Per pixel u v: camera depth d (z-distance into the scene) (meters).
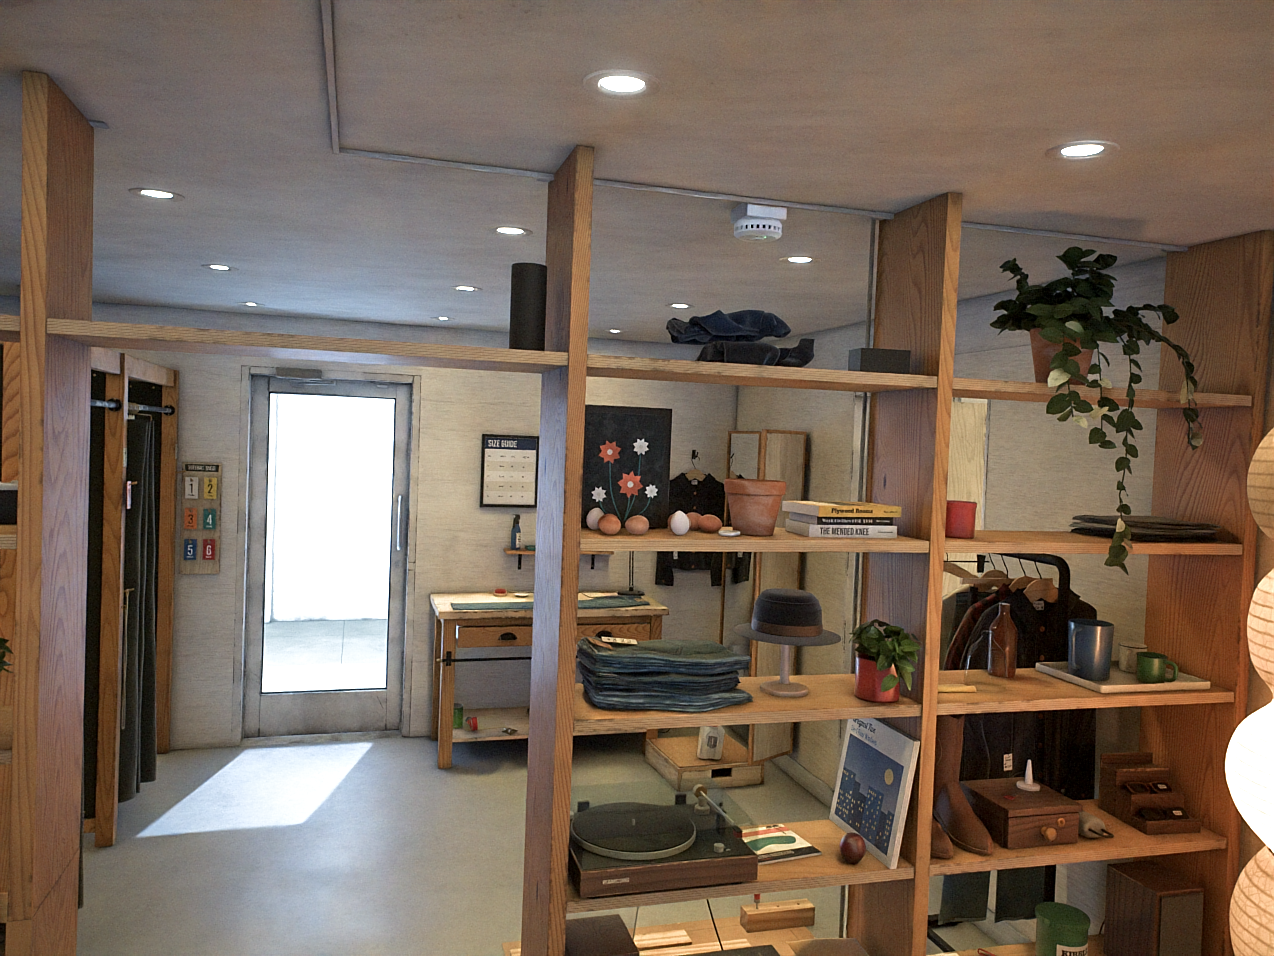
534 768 2.314
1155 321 2.996
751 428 6.004
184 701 5.391
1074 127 1.834
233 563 5.430
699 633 6.246
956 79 1.618
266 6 1.444
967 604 3.117
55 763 1.931
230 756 5.304
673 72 1.631
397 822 4.490
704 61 1.579
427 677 5.764
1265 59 1.504
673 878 2.168
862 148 2.003
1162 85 1.617
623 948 2.222
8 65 1.740
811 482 5.192
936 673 2.359
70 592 1.990
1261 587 1.999
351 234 3.091
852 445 4.770
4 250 3.683
